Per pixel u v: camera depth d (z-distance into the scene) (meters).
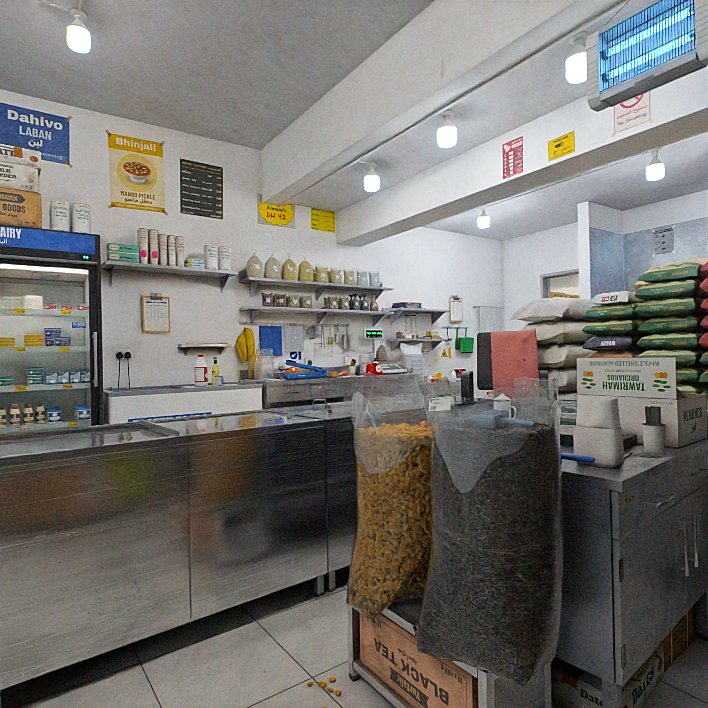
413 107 3.085
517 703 1.239
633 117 2.827
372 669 1.580
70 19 2.991
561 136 3.198
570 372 3.896
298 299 4.924
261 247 4.926
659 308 2.874
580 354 3.952
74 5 2.874
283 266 4.867
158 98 3.918
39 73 3.544
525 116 3.319
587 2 2.187
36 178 3.343
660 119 2.711
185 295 4.495
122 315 4.194
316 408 2.727
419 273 6.117
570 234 6.160
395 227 4.789
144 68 3.510
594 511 1.312
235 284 4.766
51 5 2.853
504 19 2.491
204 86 3.759
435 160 4.043
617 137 2.904
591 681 1.447
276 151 4.648
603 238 5.395
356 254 5.581
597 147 3.005
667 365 1.665
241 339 4.745
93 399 3.489
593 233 5.283
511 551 1.175
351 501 2.345
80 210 3.482
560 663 1.533
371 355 5.387
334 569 2.275
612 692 1.294
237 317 4.773
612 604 1.282
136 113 4.149
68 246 3.374
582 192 4.943
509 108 3.205
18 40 3.175
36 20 2.993
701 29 1.815
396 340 5.658
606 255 5.425
